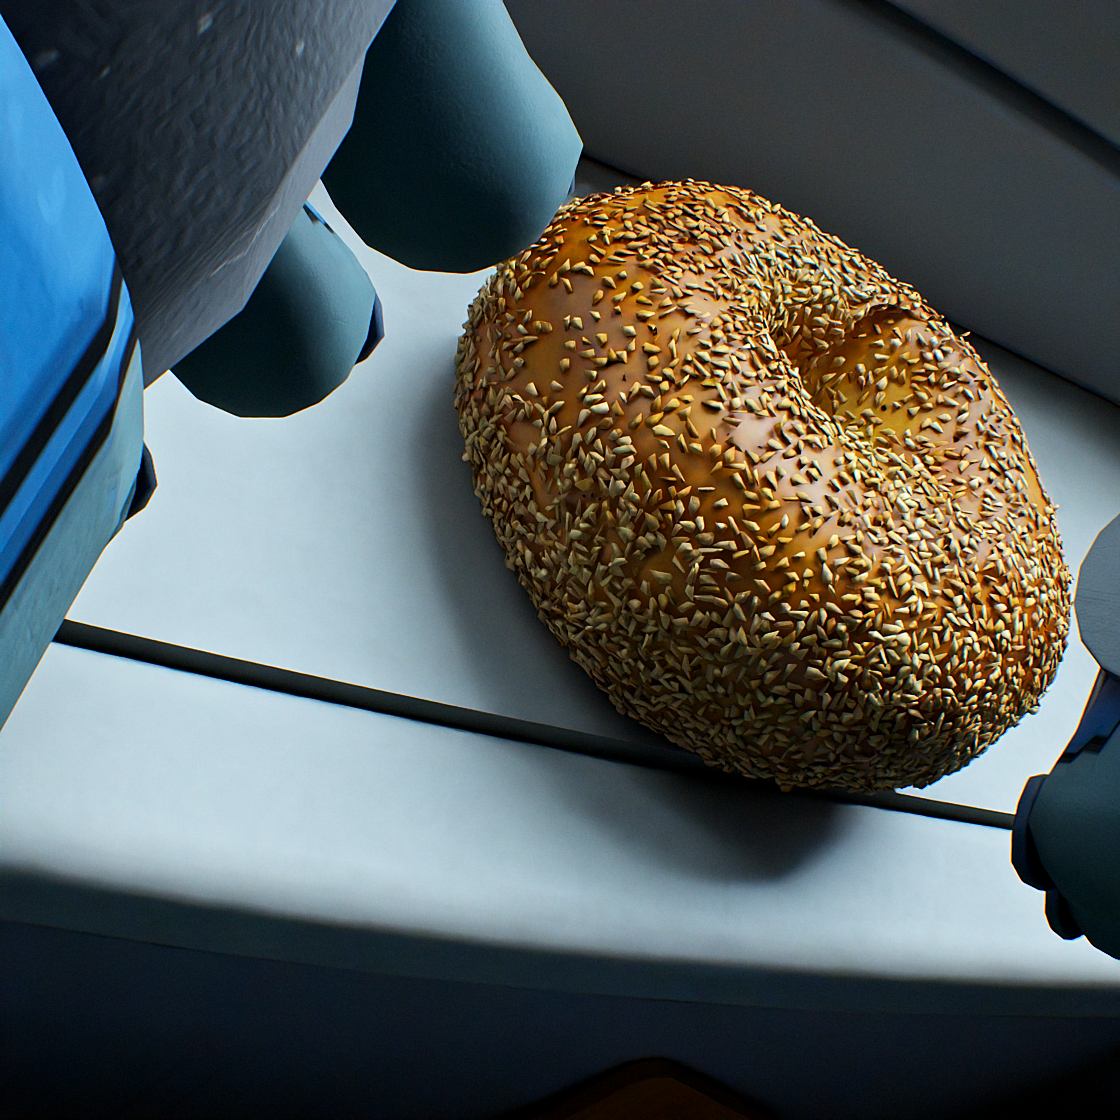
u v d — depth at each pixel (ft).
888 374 0.775
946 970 0.756
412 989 0.983
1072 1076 1.561
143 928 0.563
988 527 0.697
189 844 0.551
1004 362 1.236
